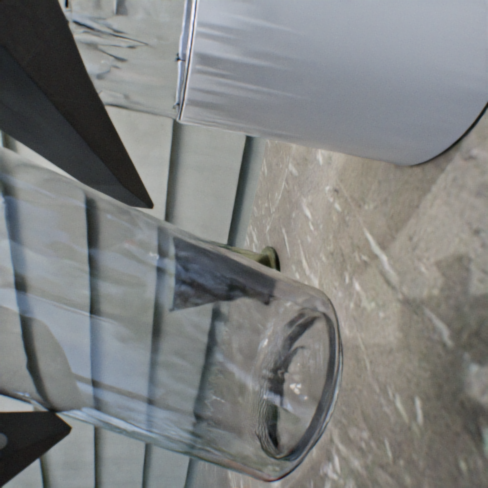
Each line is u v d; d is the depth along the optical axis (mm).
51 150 74
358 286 227
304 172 323
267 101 132
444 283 161
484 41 132
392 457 185
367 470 204
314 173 302
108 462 797
